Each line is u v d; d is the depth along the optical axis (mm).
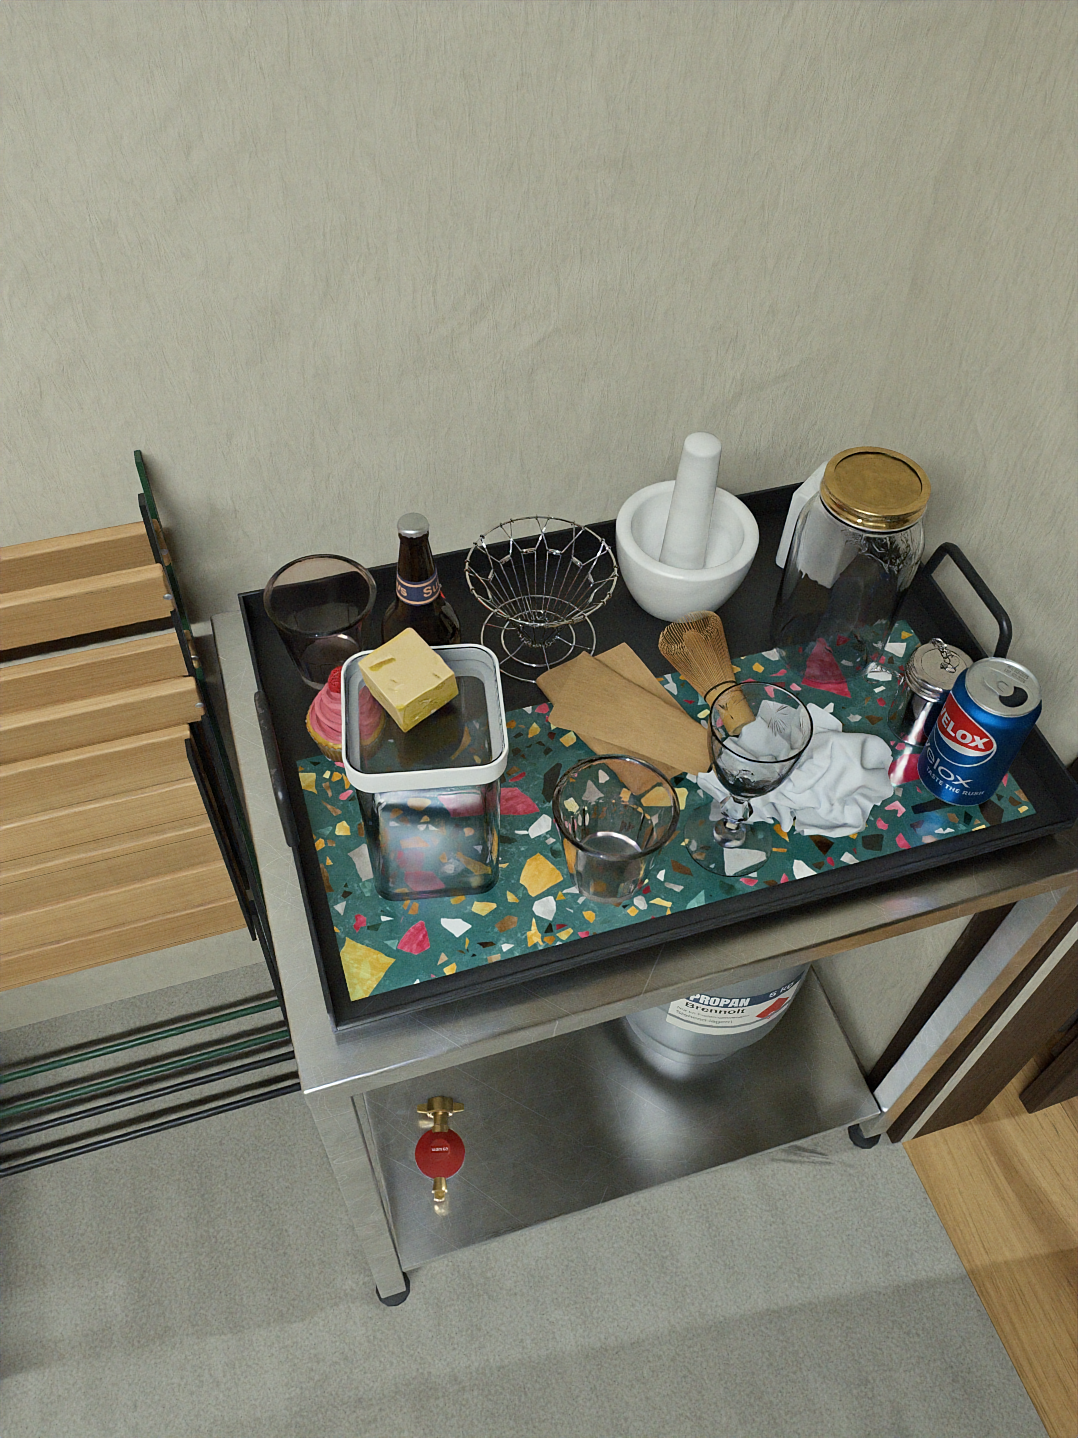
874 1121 1444
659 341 1036
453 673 754
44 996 1547
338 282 897
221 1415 1311
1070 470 927
